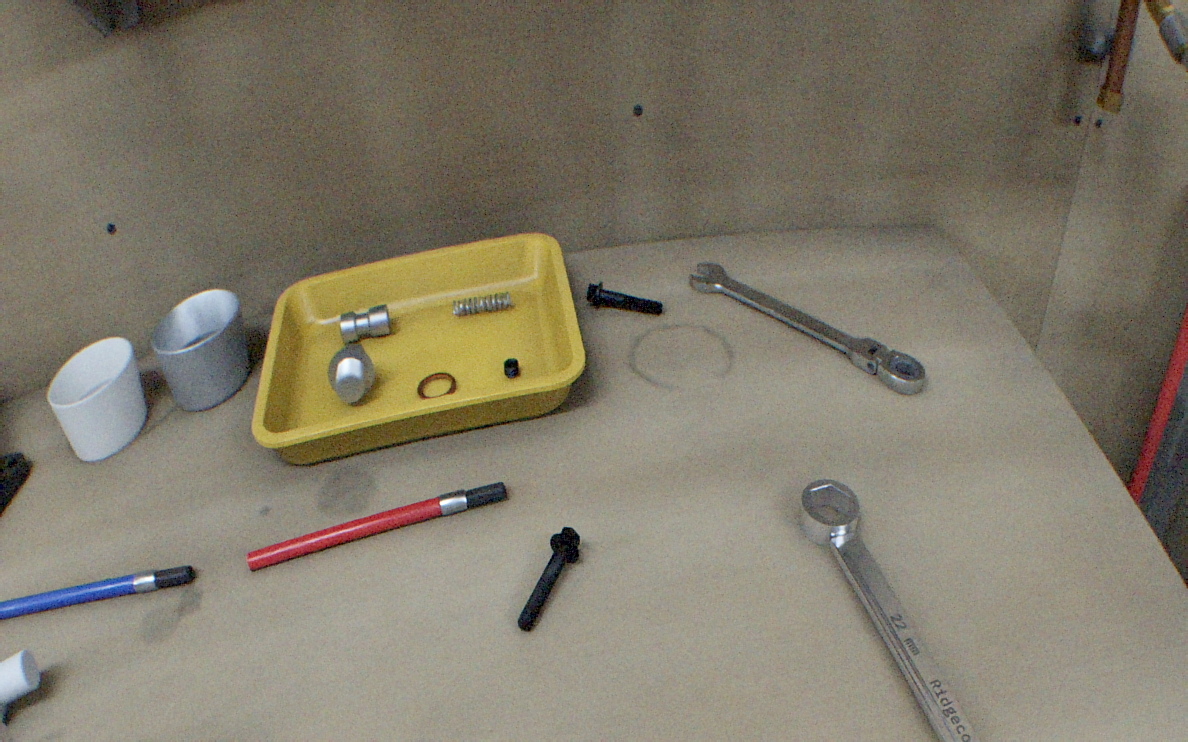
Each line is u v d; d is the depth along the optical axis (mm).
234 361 540
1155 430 623
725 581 457
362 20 488
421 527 479
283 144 530
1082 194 682
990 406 546
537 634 438
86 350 521
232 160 525
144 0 429
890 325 592
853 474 504
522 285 607
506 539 473
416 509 474
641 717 412
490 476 501
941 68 589
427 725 409
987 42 576
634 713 414
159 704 416
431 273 591
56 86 442
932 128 624
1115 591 461
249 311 607
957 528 482
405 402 536
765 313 594
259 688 421
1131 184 679
